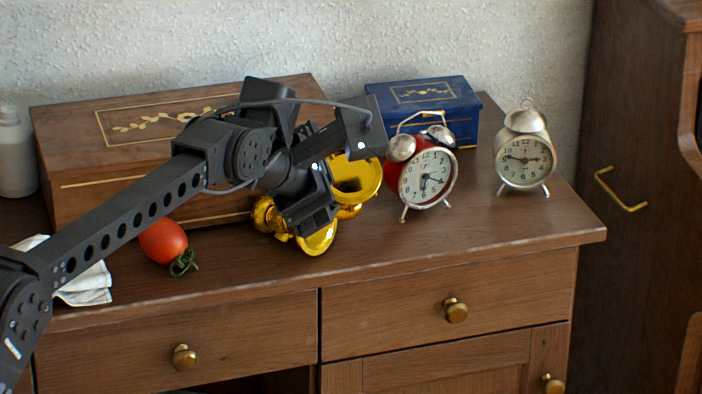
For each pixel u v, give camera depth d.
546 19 2.401
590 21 2.428
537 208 2.102
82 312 1.870
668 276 2.281
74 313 1.868
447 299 2.060
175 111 2.067
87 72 2.204
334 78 2.335
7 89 2.179
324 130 1.704
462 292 2.064
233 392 2.424
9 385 1.295
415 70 2.372
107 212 1.446
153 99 2.099
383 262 1.976
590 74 2.442
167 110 2.070
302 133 1.787
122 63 2.213
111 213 1.445
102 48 2.192
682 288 2.243
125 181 1.962
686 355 2.282
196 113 2.063
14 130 2.071
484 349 2.127
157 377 1.976
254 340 1.995
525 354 2.155
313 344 2.029
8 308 1.269
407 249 2.004
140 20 2.189
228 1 2.216
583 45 2.447
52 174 1.919
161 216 1.510
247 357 2.005
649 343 2.377
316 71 2.319
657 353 2.355
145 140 1.993
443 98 2.226
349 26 2.298
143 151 1.966
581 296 2.605
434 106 2.203
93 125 2.028
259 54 2.274
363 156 1.695
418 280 2.030
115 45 2.196
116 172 1.951
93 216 1.437
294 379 2.178
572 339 2.671
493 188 2.150
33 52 2.163
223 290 1.918
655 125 2.250
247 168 1.623
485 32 2.378
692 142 2.199
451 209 2.097
